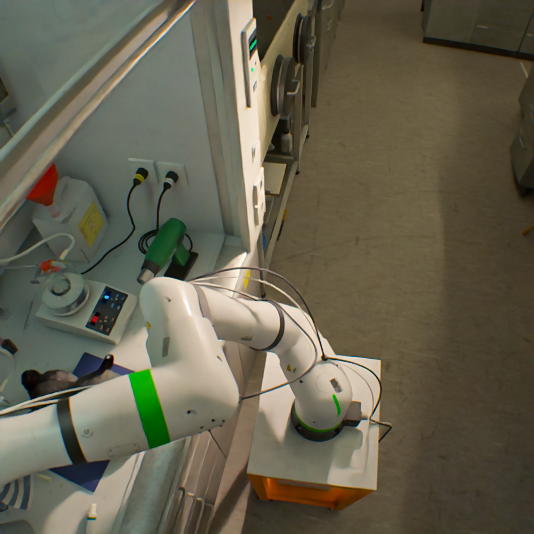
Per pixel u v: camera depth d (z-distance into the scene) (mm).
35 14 885
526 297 2280
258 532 1619
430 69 3908
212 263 1337
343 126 3305
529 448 1770
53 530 869
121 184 1326
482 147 3131
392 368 2058
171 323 680
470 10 3822
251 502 1695
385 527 1611
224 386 635
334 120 3359
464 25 3959
